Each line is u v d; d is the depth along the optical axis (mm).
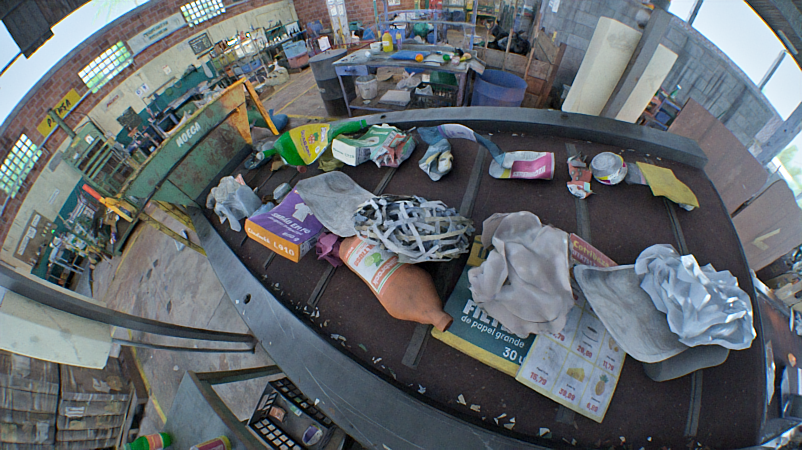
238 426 342
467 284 264
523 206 326
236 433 307
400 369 236
